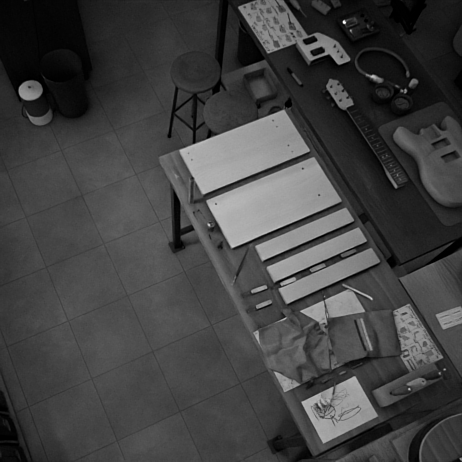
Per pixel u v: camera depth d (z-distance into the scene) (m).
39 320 2.725
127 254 2.854
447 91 3.244
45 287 2.785
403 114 2.145
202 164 2.033
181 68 2.585
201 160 2.039
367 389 1.770
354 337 1.821
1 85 3.217
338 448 2.326
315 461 2.169
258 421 2.569
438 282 1.902
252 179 2.034
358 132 2.113
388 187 2.030
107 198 2.967
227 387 2.622
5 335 2.696
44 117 3.064
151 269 2.827
